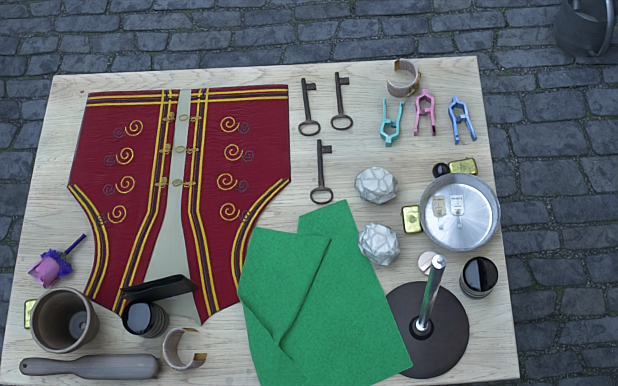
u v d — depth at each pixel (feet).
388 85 4.466
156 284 3.591
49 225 4.035
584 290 6.098
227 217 4.059
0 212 6.543
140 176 4.209
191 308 3.760
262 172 4.219
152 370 3.443
